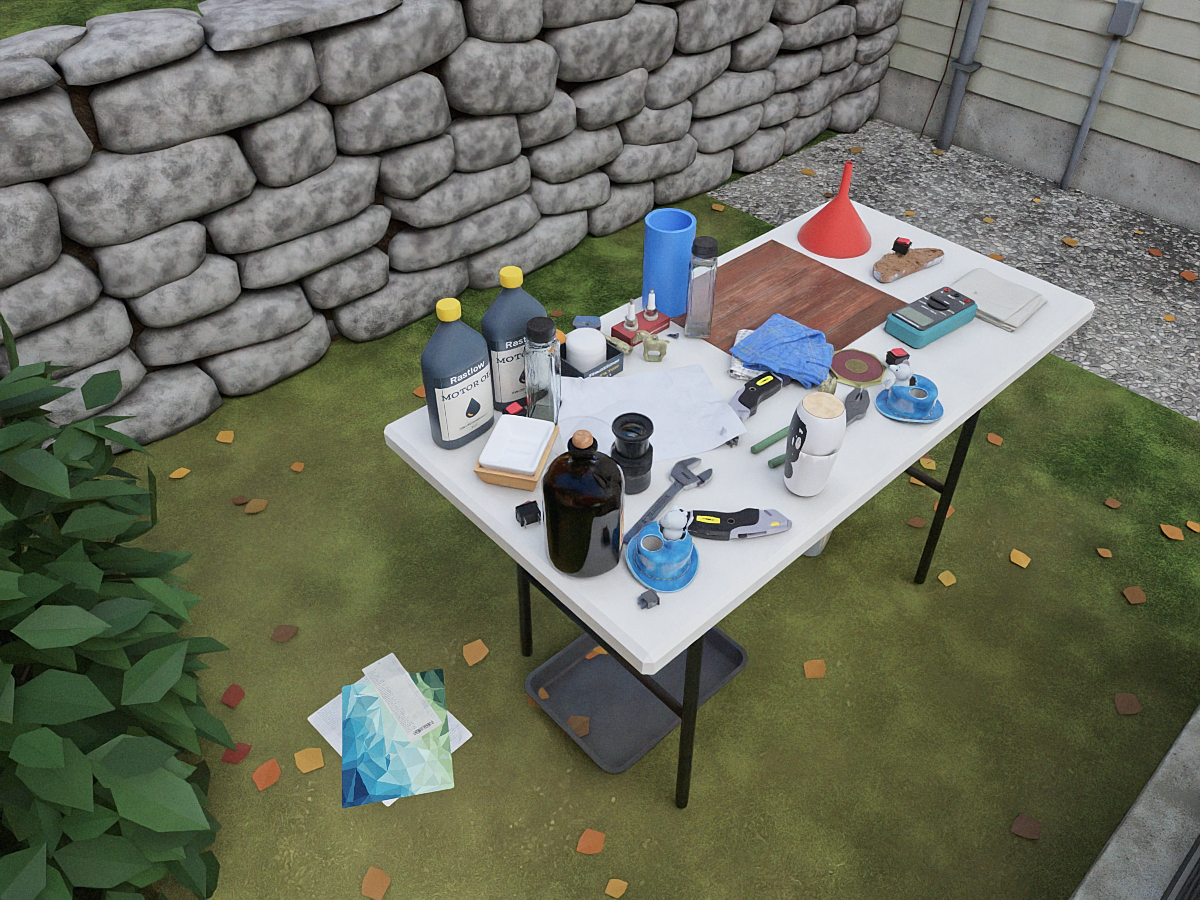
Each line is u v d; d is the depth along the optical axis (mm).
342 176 2492
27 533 1476
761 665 1979
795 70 3642
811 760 1810
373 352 2844
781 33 3467
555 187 3086
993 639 2033
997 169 3869
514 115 2837
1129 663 1985
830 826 1708
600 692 1919
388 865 1649
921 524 2289
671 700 1555
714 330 1632
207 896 1586
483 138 2775
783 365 1495
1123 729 1863
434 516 2312
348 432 2555
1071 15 3447
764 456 1383
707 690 1924
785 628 2054
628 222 3433
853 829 1704
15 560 1669
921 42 3938
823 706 1903
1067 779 1780
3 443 1176
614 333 1606
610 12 2848
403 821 1712
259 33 2115
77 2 2430
